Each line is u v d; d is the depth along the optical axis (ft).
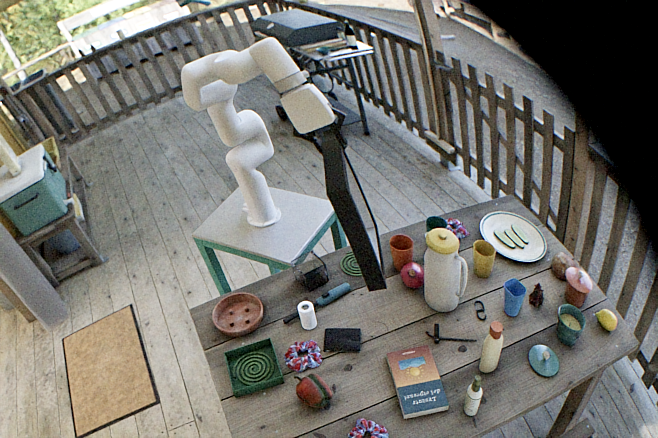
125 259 10.054
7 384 9.679
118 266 10.030
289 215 5.243
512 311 3.473
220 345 4.744
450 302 3.754
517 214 3.949
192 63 3.384
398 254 4.063
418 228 4.429
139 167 11.949
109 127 14.357
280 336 4.511
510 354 3.423
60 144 14.169
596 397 4.775
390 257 4.410
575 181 4.033
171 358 8.237
